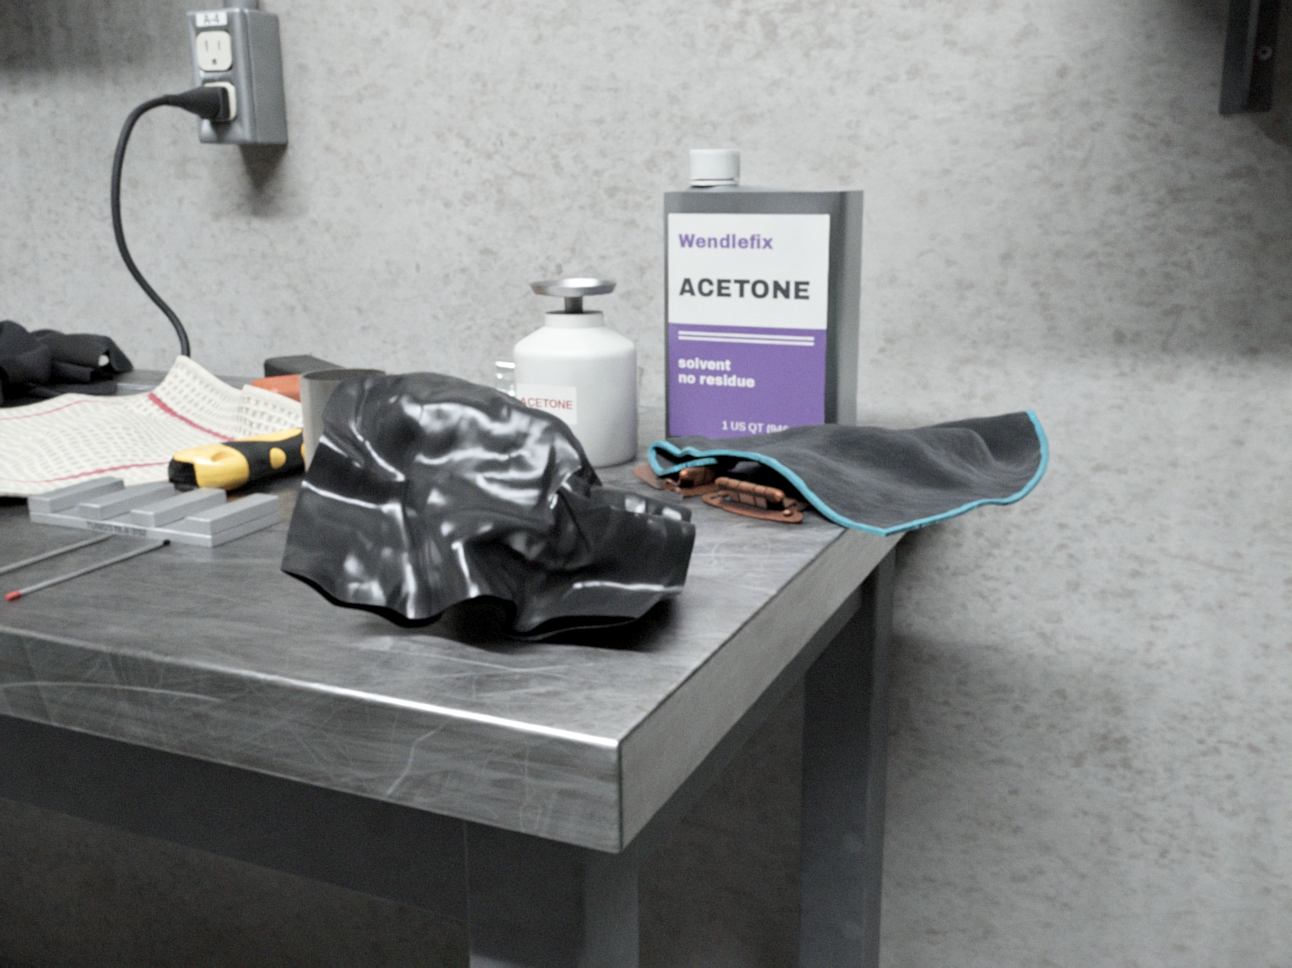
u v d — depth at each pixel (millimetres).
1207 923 895
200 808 535
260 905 1295
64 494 649
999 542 894
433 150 1011
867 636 844
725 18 890
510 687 435
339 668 453
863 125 868
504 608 474
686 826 1058
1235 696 852
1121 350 832
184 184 1123
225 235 1117
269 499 636
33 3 1146
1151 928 913
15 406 979
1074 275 834
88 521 631
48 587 546
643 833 524
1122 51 792
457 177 1008
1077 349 843
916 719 951
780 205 729
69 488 661
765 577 550
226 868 1303
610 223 962
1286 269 782
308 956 1282
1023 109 823
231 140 1031
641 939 1104
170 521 623
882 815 914
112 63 1125
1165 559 851
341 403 531
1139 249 814
